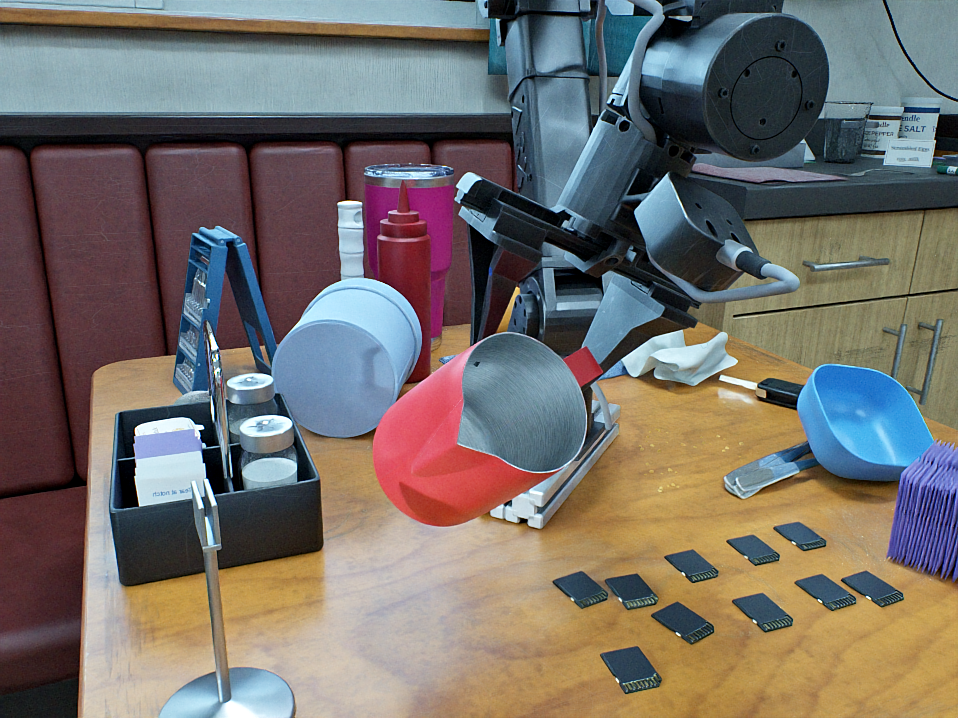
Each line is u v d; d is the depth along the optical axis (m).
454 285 1.460
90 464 0.678
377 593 0.513
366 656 0.457
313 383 0.714
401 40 1.406
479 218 0.424
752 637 0.479
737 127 0.358
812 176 1.355
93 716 0.411
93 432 0.735
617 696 0.431
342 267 0.881
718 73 0.346
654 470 0.683
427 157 1.396
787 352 1.415
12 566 1.049
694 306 0.492
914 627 0.490
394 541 0.571
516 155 0.632
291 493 0.534
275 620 0.486
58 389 1.243
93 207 1.204
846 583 0.530
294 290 1.347
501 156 1.446
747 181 1.297
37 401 1.226
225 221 1.282
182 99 1.298
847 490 0.655
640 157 0.416
